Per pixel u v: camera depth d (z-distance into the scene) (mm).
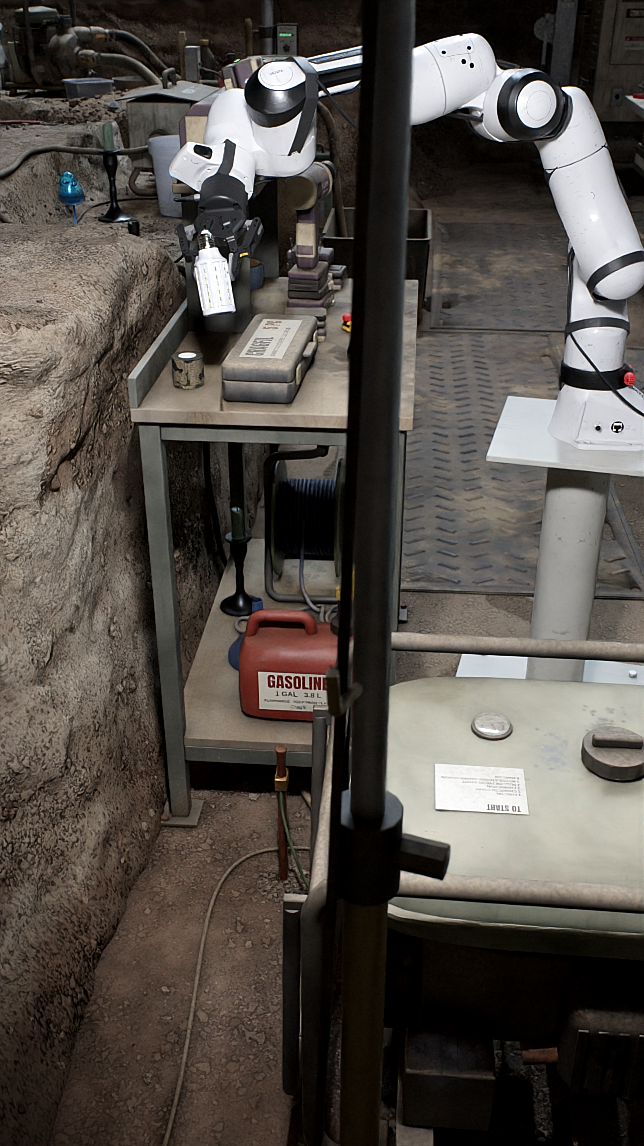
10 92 5077
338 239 4988
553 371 4565
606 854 1251
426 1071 1402
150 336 2301
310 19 6703
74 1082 1662
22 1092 1592
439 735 1441
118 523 2246
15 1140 1537
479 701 1508
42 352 1660
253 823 2156
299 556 2706
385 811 719
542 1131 1591
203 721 2111
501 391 4351
